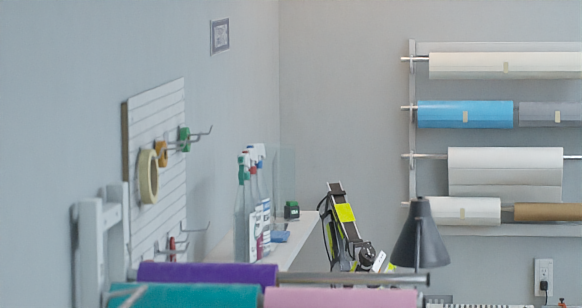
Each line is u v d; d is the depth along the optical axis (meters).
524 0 5.561
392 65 5.645
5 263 2.421
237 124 4.730
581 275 5.638
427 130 5.654
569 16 5.546
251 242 3.907
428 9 5.608
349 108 5.682
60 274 2.739
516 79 5.594
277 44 5.655
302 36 5.676
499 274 5.676
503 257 5.667
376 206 5.707
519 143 5.616
